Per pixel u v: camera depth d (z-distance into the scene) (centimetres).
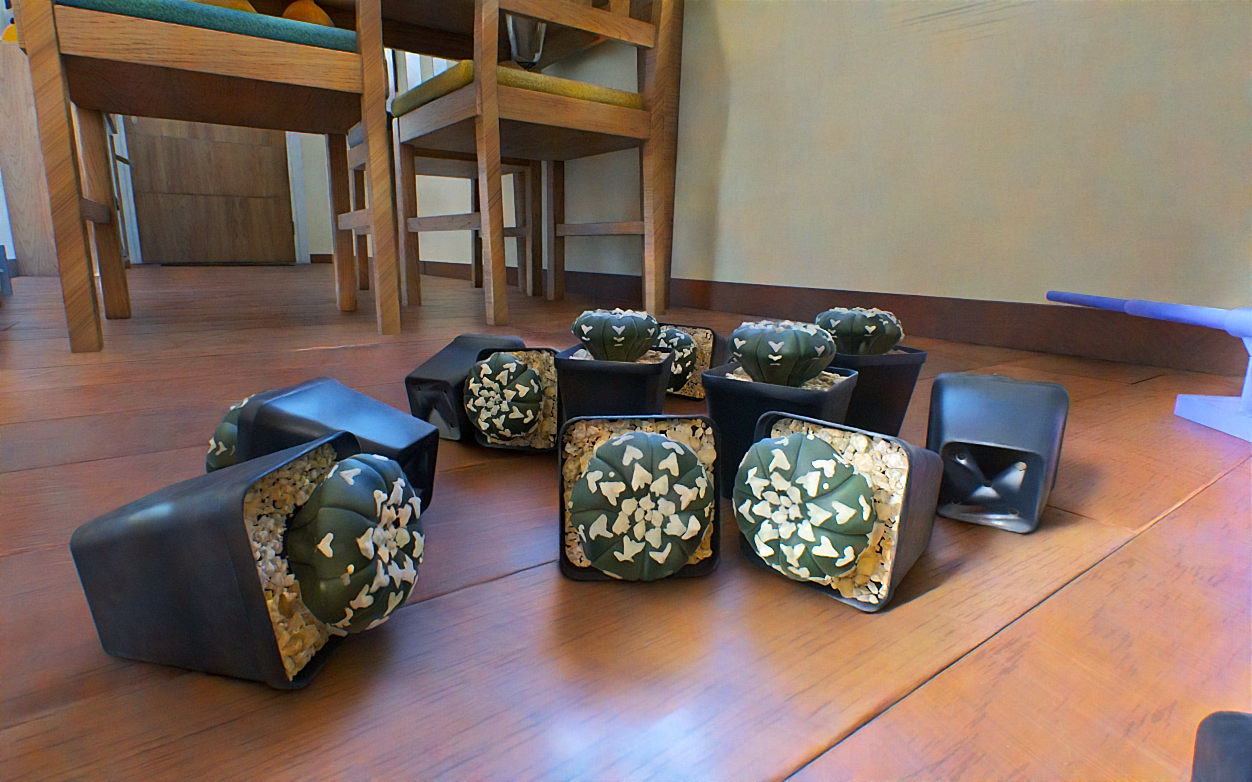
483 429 41.5
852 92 113.5
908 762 17.7
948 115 100.4
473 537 31.0
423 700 19.8
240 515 18.5
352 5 158.4
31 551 29.1
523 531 31.8
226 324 110.5
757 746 18.2
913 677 21.2
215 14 86.6
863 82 111.6
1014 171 93.5
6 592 25.6
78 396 57.8
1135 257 82.9
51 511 33.2
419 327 110.5
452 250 277.6
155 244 413.2
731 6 134.4
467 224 117.7
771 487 25.4
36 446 43.6
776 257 131.5
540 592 26.1
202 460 41.3
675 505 24.7
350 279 135.3
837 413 34.3
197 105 104.4
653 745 18.1
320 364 75.1
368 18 92.6
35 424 48.8
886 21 107.1
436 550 29.6
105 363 73.8
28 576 26.8
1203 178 76.8
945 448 33.1
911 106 105.1
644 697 20.1
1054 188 89.6
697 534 25.0
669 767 17.4
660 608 25.1
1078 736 18.7
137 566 20.0
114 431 47.3
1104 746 18.4
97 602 20.8
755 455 26.1
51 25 75.4
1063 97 87.6
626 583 26.9
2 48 230.8
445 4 156.8
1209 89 75.5
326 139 129.6
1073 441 48.5
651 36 126.1
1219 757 12.4
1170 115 78.7
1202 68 75.9
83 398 57.1
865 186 113.4
